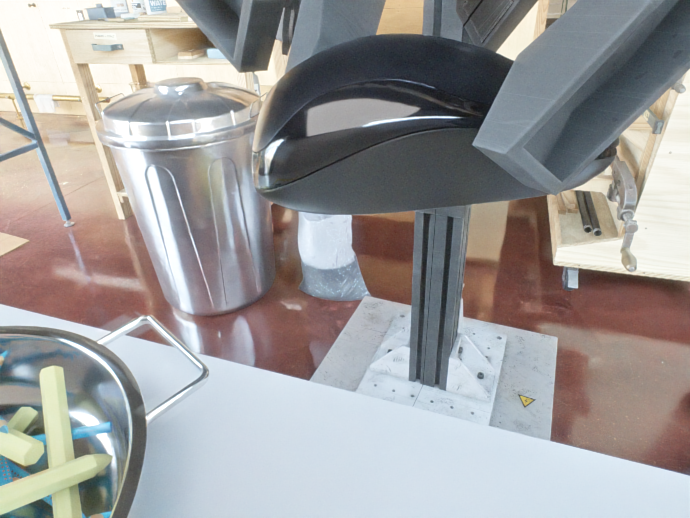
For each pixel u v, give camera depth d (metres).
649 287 1.747
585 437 1.209
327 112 0.111
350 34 0.163
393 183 0.116
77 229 2.343
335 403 0.353
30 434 0.329
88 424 0.329
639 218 1.506
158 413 0.283
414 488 0.293
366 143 0.109
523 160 0.097
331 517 0.279
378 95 0.109
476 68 0.115
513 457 0.308
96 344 0.325
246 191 1.518
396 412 0.343
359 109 0.109
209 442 0.327
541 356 0.798
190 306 1.670
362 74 0.113
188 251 1.534
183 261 1.557
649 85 0.100
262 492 0.294
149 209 1.472
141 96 1.440
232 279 1.631
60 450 0.277
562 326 1.579
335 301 1.749
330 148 0.110
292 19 0.388
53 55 4.119
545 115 0.090
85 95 2.104
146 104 1.370
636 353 1.458
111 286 1.893
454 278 0.623
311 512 0.282
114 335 0.344
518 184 0.120
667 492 0.284
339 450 0.318
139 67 2.381
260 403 0.355
